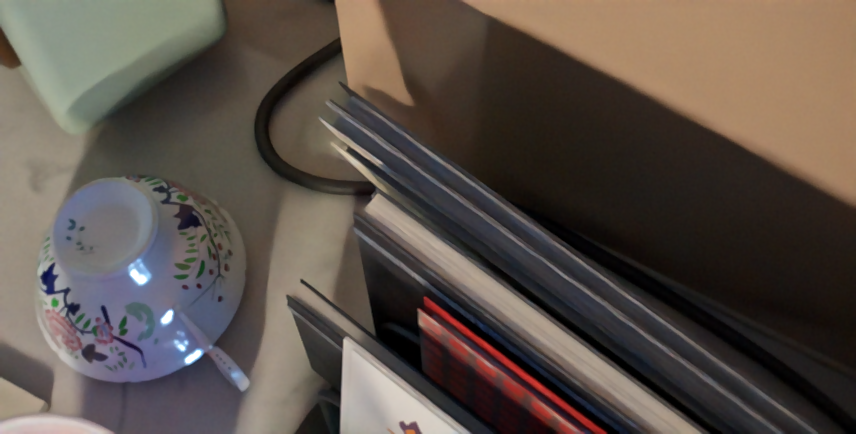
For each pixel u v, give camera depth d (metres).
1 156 0.579
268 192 0.567
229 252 0.532
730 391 0.350
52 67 0.505
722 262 0.501
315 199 0.565
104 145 0.580
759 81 0.382
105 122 0.585
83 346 0.511
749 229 0.466
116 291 0.502
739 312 0.533
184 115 0.585
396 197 0.431
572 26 0.413
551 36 0.425
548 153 0.501
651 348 0.366
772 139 0.406
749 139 0.413
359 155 0.403
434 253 0.373
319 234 0.558
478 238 0.382
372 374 0.375
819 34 0.347
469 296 0.367
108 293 0.502
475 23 0.444
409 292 0.401
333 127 0.396
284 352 0.535
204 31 0.561
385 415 0.393
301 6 0.609
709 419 0.363
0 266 0.555
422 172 0.384
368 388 0.386
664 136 0.442
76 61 0.513
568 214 0.540
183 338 0.514
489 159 0.535
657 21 0.385
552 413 0.358
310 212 0.562
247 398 0.527
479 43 0.455
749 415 0.356
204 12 0.550
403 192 0.397
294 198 0.566
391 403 0.382
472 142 0.529
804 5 0.340
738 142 0.419
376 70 0.519
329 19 0.606
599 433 0.353
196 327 0.509
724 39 0.374
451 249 0.373
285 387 0.528
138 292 0.504
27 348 0.538
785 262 0.473
